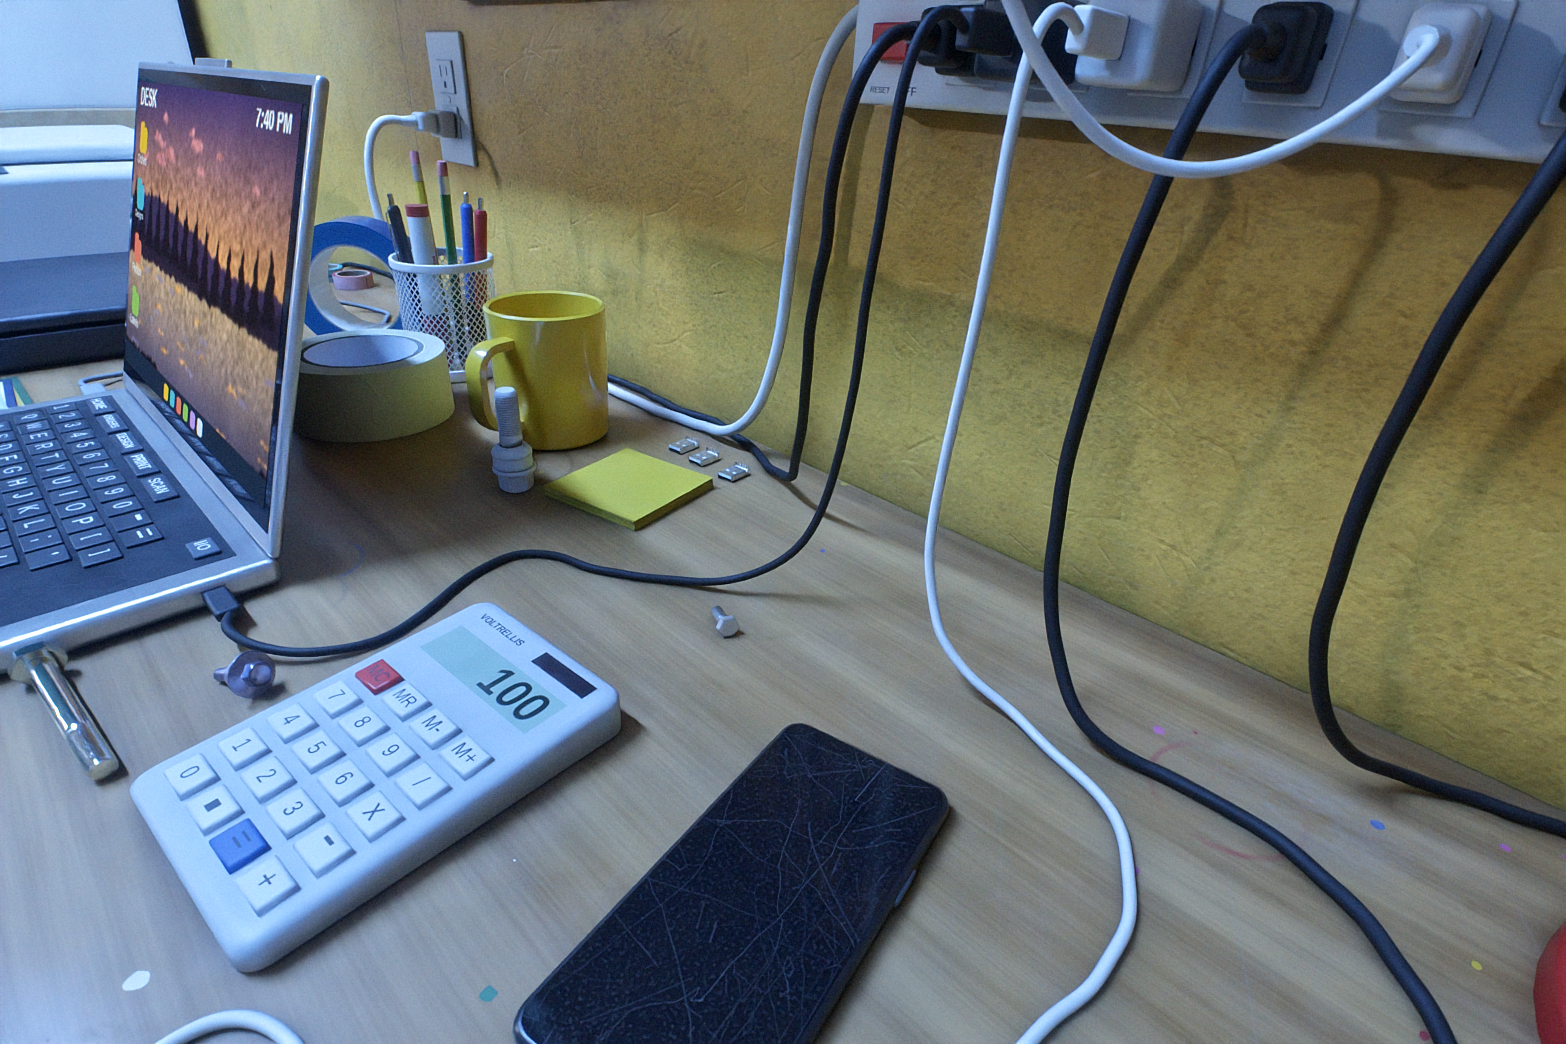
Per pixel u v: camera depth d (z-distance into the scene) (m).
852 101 0.314
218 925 0.225
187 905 0.242
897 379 0.486
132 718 0.309
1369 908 0.268
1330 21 0.260
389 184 0.913
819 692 0.350
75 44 1.104
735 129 0.511
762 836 0.269
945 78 0.366
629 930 0.236
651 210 0.597
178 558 0.381
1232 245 0.335
